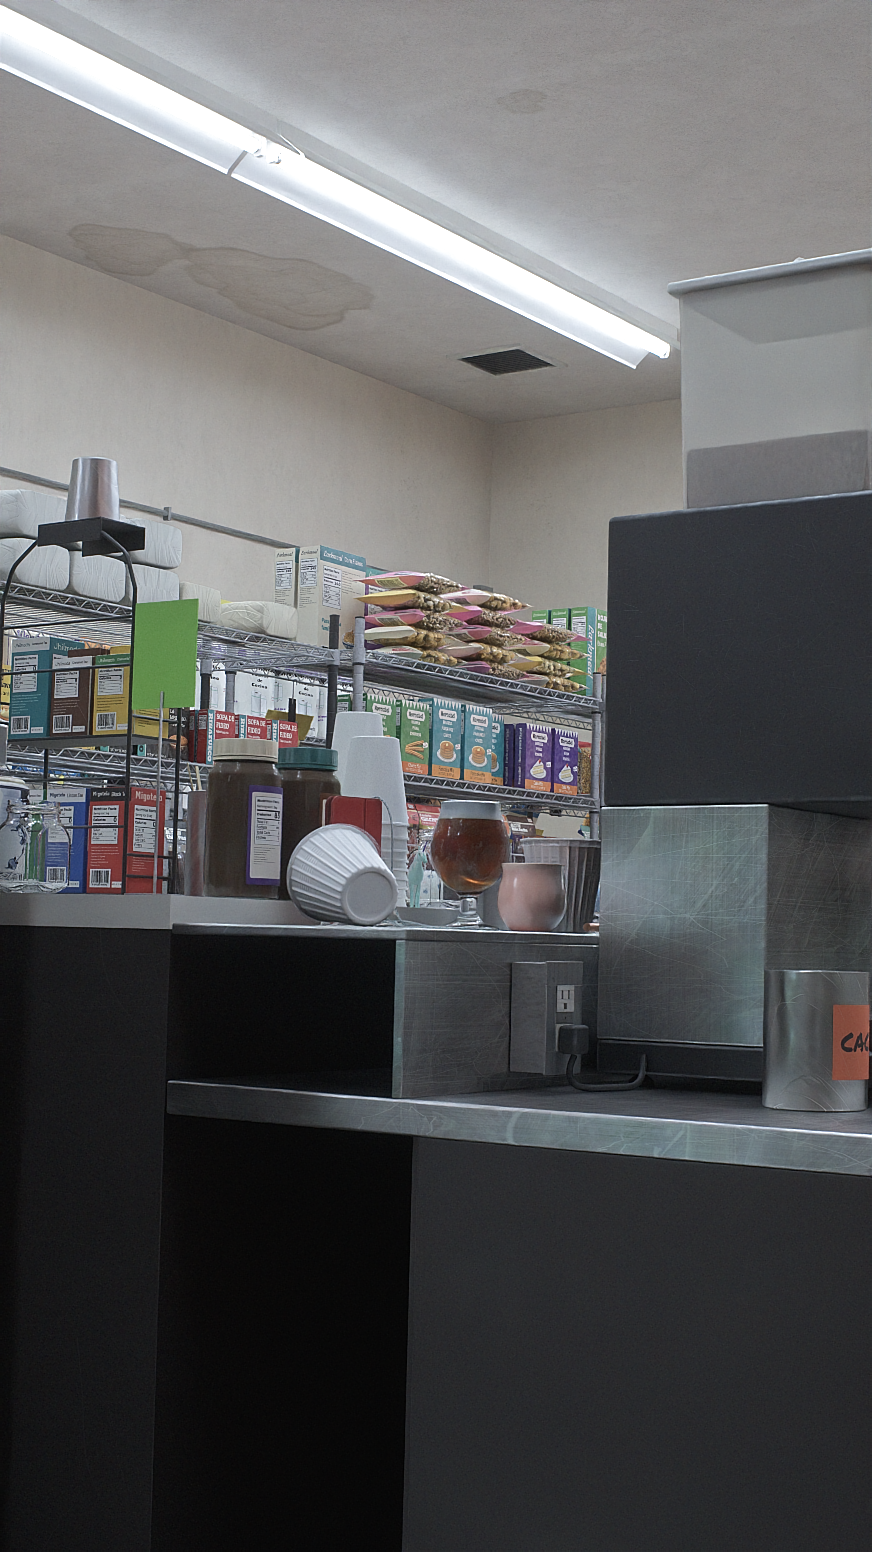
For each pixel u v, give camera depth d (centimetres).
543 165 641.4
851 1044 195.6
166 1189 215.9
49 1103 225.4
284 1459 230.2
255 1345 226.7
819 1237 173.6
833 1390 171.7
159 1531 213.4
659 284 754.6
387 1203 247.2
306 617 562.3
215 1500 220.6
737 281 227.1
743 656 219.5
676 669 224.0
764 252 716.1
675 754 223.2
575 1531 184.3
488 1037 211.4
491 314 796.6
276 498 836.2
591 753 630.0
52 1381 221.8
